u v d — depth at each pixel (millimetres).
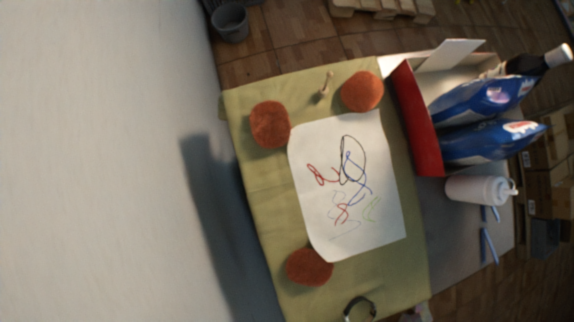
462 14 1448
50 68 209
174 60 731
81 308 182
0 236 110
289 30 1462
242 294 788
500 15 1444
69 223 214
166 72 646
